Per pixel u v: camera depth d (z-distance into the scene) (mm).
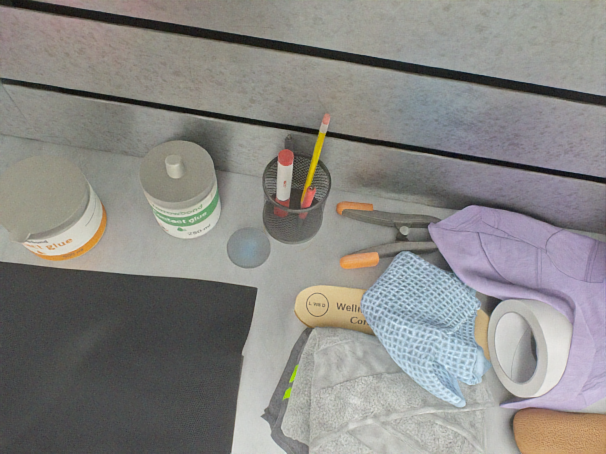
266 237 611
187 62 477
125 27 447
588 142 495
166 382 522
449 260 587
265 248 604
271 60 457
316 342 512
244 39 546
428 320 516
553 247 630
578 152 511
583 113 459
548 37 389
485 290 553
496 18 380
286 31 423
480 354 527
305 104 507
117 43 467
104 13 541
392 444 474
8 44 491
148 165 536
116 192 630
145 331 541
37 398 505
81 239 559
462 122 496
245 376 540
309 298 581
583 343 469
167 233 610
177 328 555
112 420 496
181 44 456
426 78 449
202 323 561
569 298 498
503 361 549
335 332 508
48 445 475
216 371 524
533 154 525
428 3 377
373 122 517
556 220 642
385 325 522
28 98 570
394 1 380
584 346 469
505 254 601
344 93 483
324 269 604
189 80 500
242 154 611
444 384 503
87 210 543
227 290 581
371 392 479
